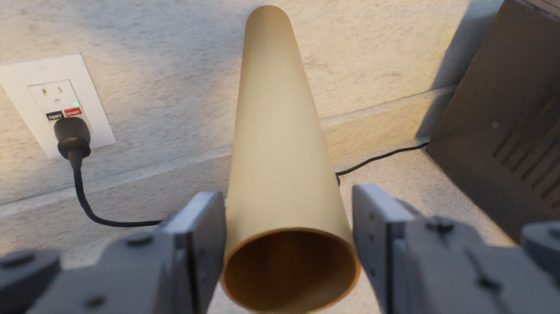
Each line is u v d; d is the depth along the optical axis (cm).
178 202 51.1
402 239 7.3
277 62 20.4
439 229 6.3
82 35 32.2
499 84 47.5
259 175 12.0
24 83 32.5
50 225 43.8
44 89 34.0
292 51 23.3
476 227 55.0
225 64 40.6
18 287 5.5
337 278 12.5
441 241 5.9
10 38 30.0
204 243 8.3
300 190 11.2
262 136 14.0
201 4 34.7
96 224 47.1
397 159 63.9
